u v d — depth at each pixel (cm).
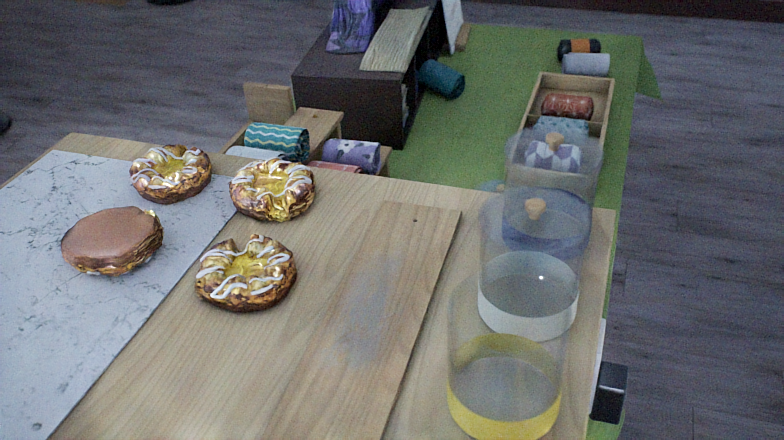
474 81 172.8
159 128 253.4
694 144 227.0
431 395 60.3
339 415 57.9
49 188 88.8
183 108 264.7
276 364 64.0
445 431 57.4
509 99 164.6
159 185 83.3
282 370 63.4
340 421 57.5
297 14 335.4
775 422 142.8
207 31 324.2
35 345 67.1
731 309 168.4
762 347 158.6
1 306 71.7
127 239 73.9
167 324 68.8
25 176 91.3
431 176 140.7
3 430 59.4
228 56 300.6
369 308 67.7
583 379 60.9
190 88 277.9
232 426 58.8
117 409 60.8
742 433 141.2
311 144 127.5
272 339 66.5
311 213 82.1
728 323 164.9
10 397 62.2
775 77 260.6
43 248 79.0
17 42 325.2
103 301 71.5
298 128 119.8
